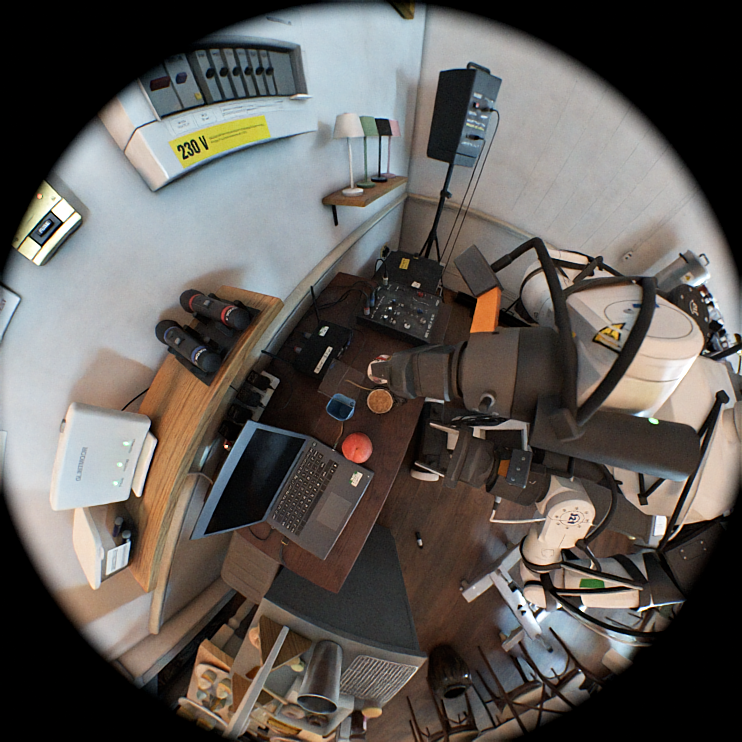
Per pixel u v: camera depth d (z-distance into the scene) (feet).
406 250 4.870
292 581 1.159
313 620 0.805
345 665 0.577
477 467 0.739
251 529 1.208
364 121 0.780
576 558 0.461
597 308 0.189
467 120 0.952
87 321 0.294
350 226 2.114
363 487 1.334
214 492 0.744
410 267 3.011
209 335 0.759
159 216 0.404
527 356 0.295
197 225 0.614
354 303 2.051
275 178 0.838
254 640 0.585
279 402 1.640
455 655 1.467
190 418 0.616
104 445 0.324
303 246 1.564
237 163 0.554
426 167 2.440
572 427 0.178
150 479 0.501
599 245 1.785
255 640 0.589
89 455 0.255
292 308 1.782
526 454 0.459
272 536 1.199
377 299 1.859
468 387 0.414
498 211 2.644
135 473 0.469
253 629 0.647
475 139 1.185
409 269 2.987
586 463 0.429
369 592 1.349
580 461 0.448
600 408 0.202
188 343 0.582
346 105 0.706
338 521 1.232
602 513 1.306
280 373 1.735
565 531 0.394
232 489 0.858
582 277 0.440
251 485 0.996
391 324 1.735
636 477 0.314
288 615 0.783
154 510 0.449
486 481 0.720
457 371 0.475
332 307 2.036
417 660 0.588
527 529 2.881
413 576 2.725
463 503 3.285
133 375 0.603
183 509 1.038
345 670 0.549
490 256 3.767
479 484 0.693
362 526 1.255
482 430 1.830
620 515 1.016
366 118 0.755
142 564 0.322
